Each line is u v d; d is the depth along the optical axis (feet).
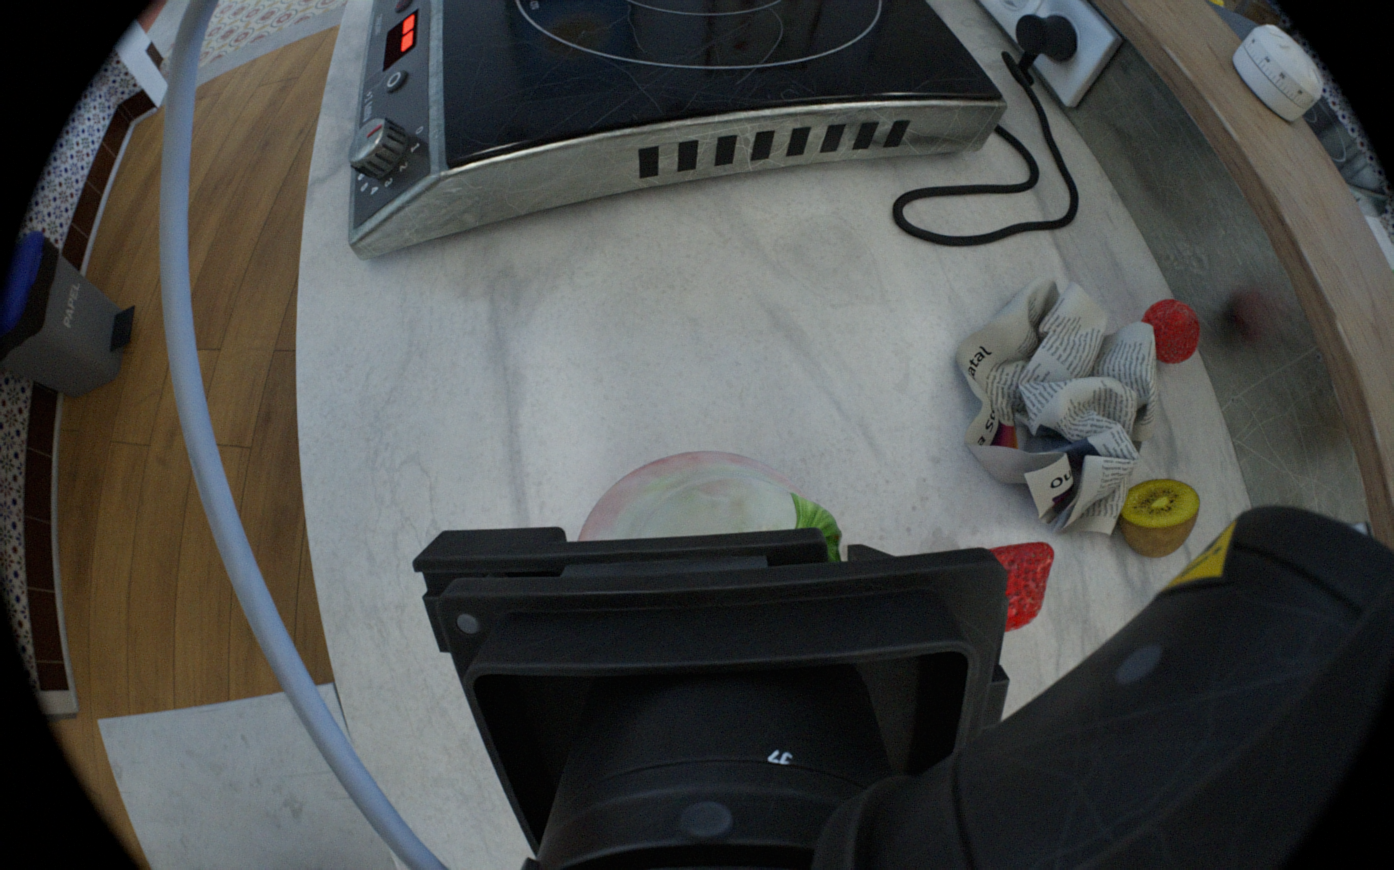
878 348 1.058
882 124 1.021
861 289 1.087
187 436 0.193
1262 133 0.791
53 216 3.425
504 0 0.984
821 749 0.263
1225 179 0.896
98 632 3.221
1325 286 0.689
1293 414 0.884
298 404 0.956
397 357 0.992
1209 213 0.975
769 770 0.241
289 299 4.123
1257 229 0.860
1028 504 1.003
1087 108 1.212
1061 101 1.290
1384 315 0.708
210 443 0.199
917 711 0.383
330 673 3.444
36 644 2.728
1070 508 0.975
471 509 0.935
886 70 0.981
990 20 1.397
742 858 0.203
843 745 0.274
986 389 1.049
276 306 4.100
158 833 1.135
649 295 1.053
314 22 5.107
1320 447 0.821
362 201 0.939
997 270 1.128
